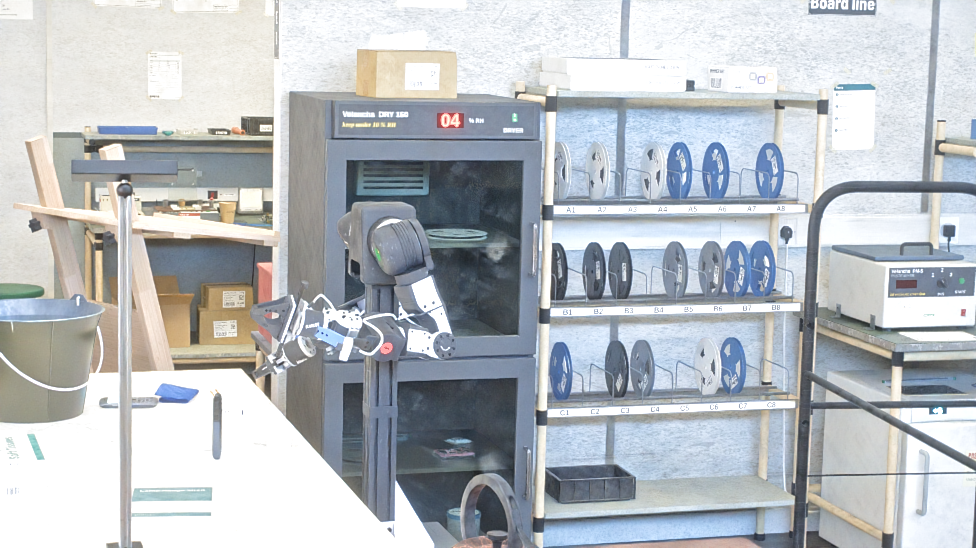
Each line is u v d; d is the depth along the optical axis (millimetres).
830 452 5853
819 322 5737
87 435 3960
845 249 5703
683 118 5758
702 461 5940
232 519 3329
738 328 5912
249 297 8078
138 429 3973
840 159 5931
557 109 5636
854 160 5946
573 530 5832
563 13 5600
